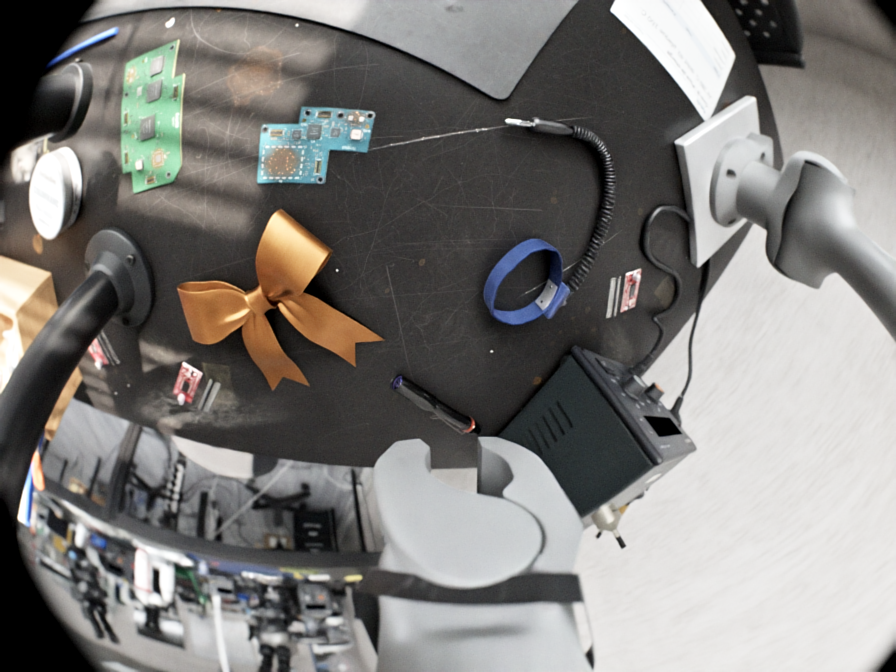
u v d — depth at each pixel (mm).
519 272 221
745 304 348
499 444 158
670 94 152
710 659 176
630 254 249
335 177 135
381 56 100
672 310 324
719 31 106
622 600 365
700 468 356
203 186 101
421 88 119
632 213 219
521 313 241
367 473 1568
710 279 330
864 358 164
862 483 122
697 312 340
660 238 249
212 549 456
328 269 168
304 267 138
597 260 240
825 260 123
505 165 165
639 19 105
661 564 344
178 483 799
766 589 181
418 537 75
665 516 375
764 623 147
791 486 223
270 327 165
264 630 423
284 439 246
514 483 109
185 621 1576
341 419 256
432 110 130
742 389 332
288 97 95
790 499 217
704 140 173
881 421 121
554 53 121
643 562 371
